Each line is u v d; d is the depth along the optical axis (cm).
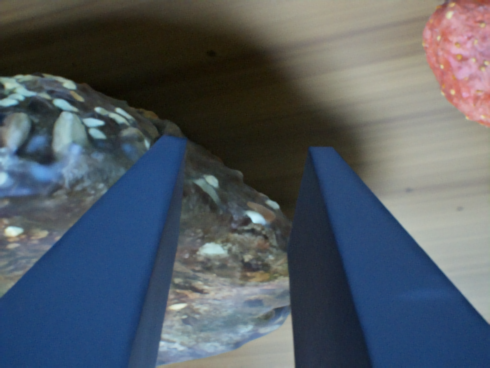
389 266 5.8
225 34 20.9
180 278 19.8
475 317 5.5
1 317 5.1
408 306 5.5
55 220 17.5
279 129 22.2
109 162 16.8
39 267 5.5
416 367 5.1
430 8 19.4
